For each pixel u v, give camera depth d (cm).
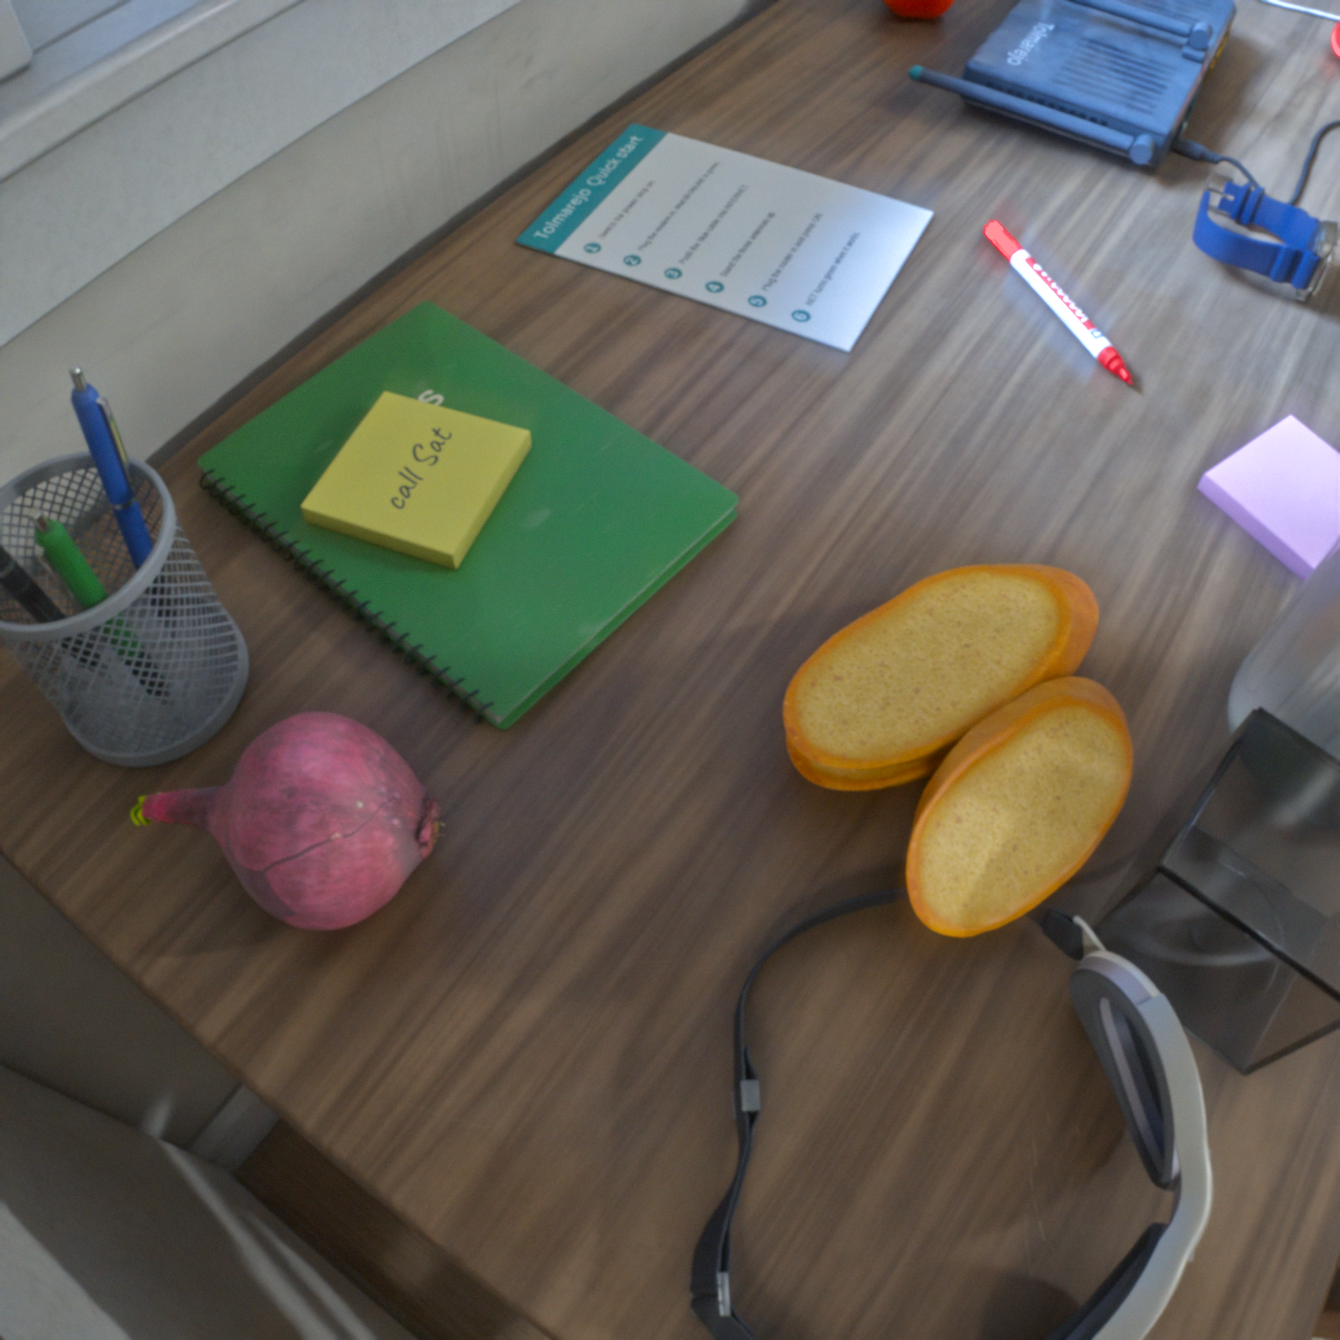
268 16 41.7
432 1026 38.0
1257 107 70.7
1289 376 55.8
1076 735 39.0
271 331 56.7
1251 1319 32.6
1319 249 56.0
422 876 40.9
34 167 39.0
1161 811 42.4
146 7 39.1
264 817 34.8
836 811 42.4
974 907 35.3
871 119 67.9
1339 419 54.2
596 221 61.3
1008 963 39.2
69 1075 73.6
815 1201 34.9
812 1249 34.1
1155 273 60.1
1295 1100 36.3
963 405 54.0
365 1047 37.5
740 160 64.7
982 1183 35.2
